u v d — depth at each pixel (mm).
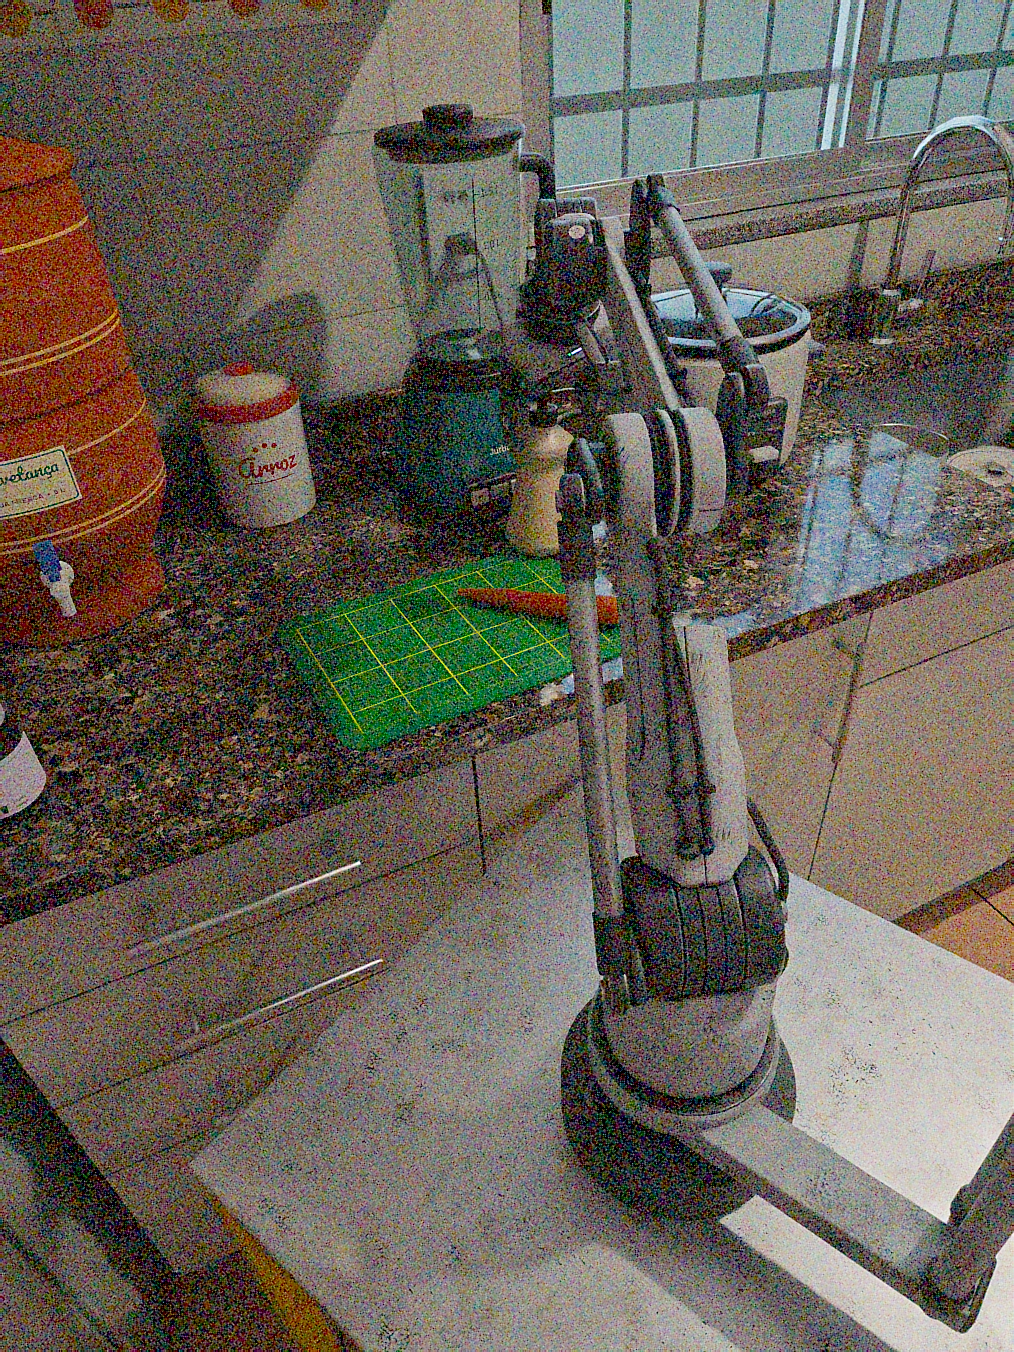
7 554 805
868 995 707
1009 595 1111
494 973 739
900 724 1163
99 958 785
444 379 995
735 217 1346
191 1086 935
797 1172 523
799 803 1159
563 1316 549
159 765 768
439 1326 547
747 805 511
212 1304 1241
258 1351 1195
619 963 463
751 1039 521
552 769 911
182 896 788
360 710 807
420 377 1012
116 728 808
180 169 991
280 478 1052
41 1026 798
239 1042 930
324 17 970
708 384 1002
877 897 1421
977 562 980
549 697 813
